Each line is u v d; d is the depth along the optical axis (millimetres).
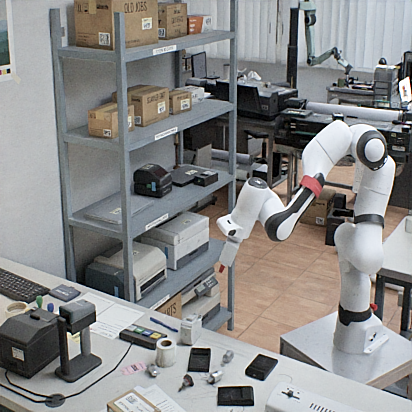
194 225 3900
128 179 3100
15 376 2145
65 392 2066
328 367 2323
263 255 5377
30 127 3112
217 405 2003
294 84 7754
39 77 3116
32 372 2129
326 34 8109
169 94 3637
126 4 3081
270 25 8407
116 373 2158
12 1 2912
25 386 2095
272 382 2108
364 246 2253
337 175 7297
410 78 7074
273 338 4219
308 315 4484
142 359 2232
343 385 2092
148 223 3300
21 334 2123
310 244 5575
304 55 8318
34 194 3197
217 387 2086
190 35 3617
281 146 7915
